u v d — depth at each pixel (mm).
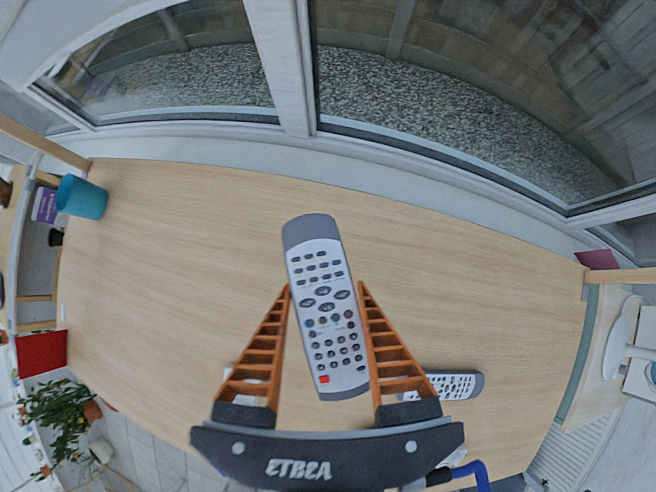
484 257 339
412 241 343
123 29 915
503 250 340
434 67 1245
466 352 323
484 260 339
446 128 1219
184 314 333
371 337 145
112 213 354
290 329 331
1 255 372
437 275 337
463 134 1215
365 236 344
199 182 357
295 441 84
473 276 336
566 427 271
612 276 243
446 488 285
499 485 608
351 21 1053
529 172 1191
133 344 326
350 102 1237
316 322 181
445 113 1232
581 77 634
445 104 1240
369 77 1262
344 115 1226
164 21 942
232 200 352
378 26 1049
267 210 350
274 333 162
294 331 330
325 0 894
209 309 334
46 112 1402
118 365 321
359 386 172
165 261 343
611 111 621
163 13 861
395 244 343
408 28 1000
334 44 1273
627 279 200
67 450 303
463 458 295
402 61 1283
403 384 115
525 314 327
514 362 317
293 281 188
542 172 1193
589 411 266
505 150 1207
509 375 315
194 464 996
